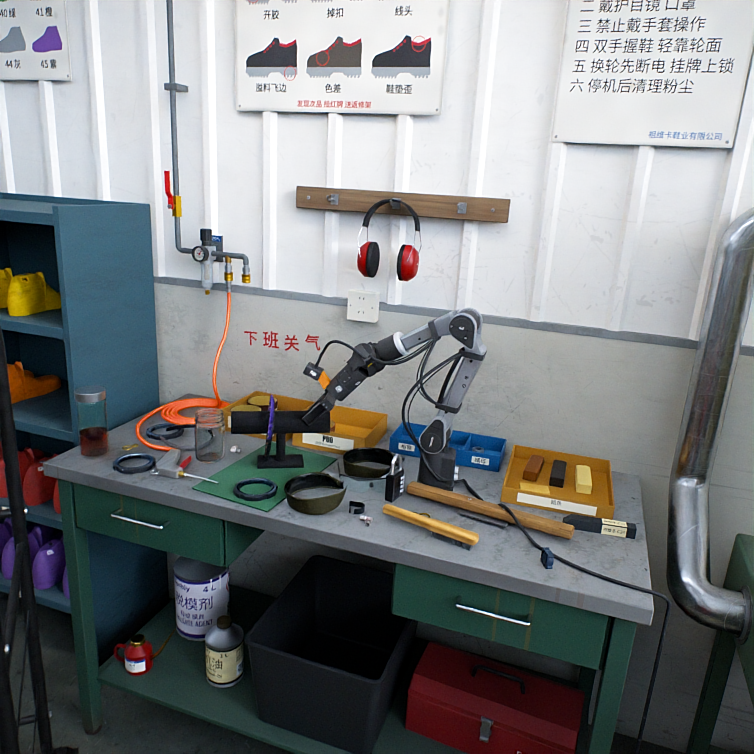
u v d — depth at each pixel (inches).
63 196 83.23
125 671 71.41
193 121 74.23
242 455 65.52
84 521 62.82
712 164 58.08
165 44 72.89
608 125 59.31
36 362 89.21
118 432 69.42
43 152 82.47
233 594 85.45
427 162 66.53
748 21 53.79
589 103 59.36
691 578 54.65
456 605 49.56
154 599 89.39
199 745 70.95
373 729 61.22
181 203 75.15
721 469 64.06
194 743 71.16
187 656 74.12
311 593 77.07
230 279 74.88
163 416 73.69
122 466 60.58
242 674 71.50
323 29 65.71
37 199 81.72
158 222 78.84
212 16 70.00
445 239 68.01
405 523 54.28
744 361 60.80
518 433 70.19
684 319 62.24
